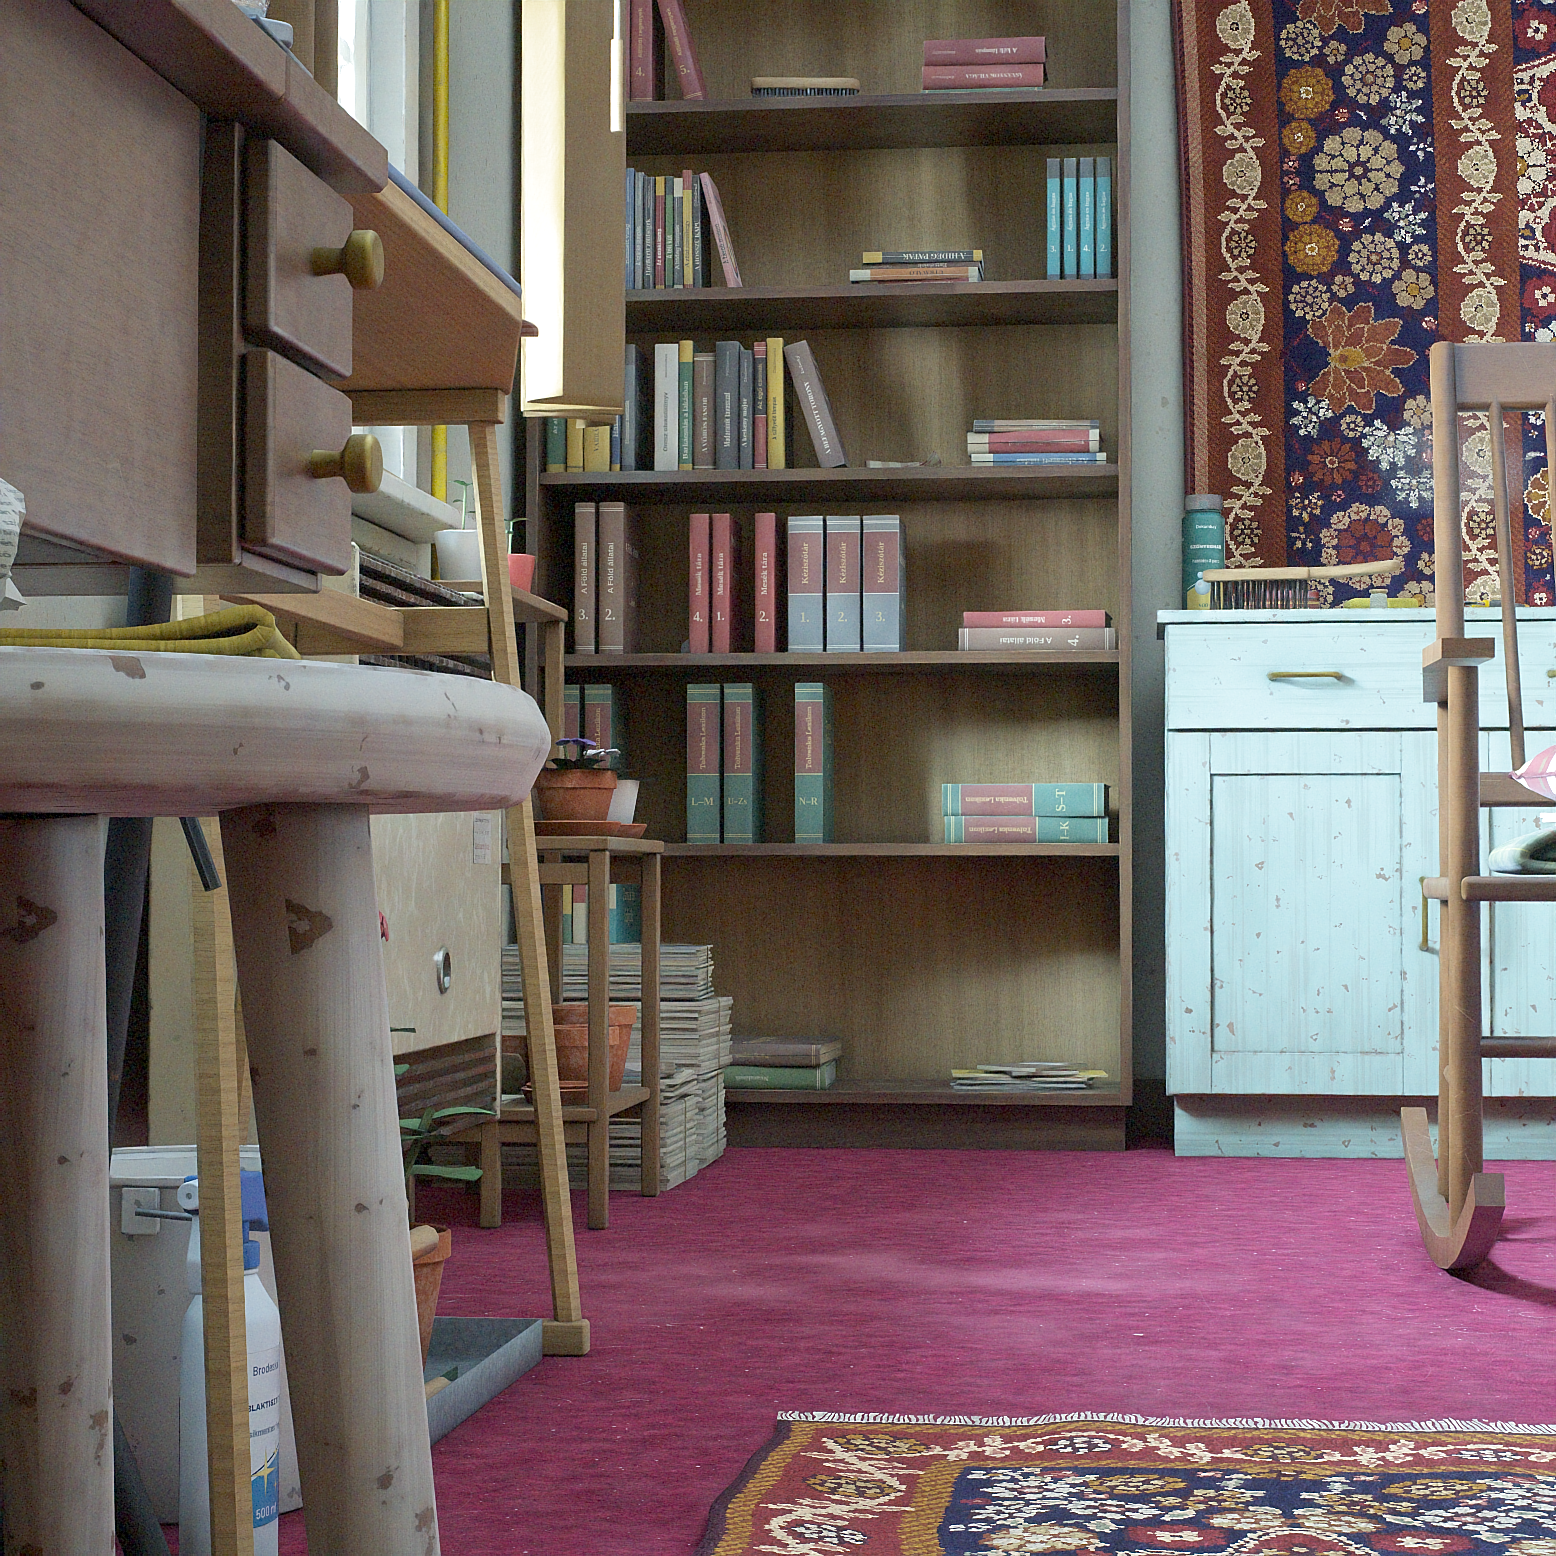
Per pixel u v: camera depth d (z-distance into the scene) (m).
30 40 1.165
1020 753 4.980
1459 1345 2.722
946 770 4.993
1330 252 4.954
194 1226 1.795
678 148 5.036
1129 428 4.682
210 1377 1.690
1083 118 4.836
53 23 1.190
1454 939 3.113
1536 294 4.914
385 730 0.665
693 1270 3.241
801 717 4.766
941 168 5.028
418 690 0.677
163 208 1.322
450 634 2.691
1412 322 4.931
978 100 4.741
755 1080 4.734
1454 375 3.691
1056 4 5.015
